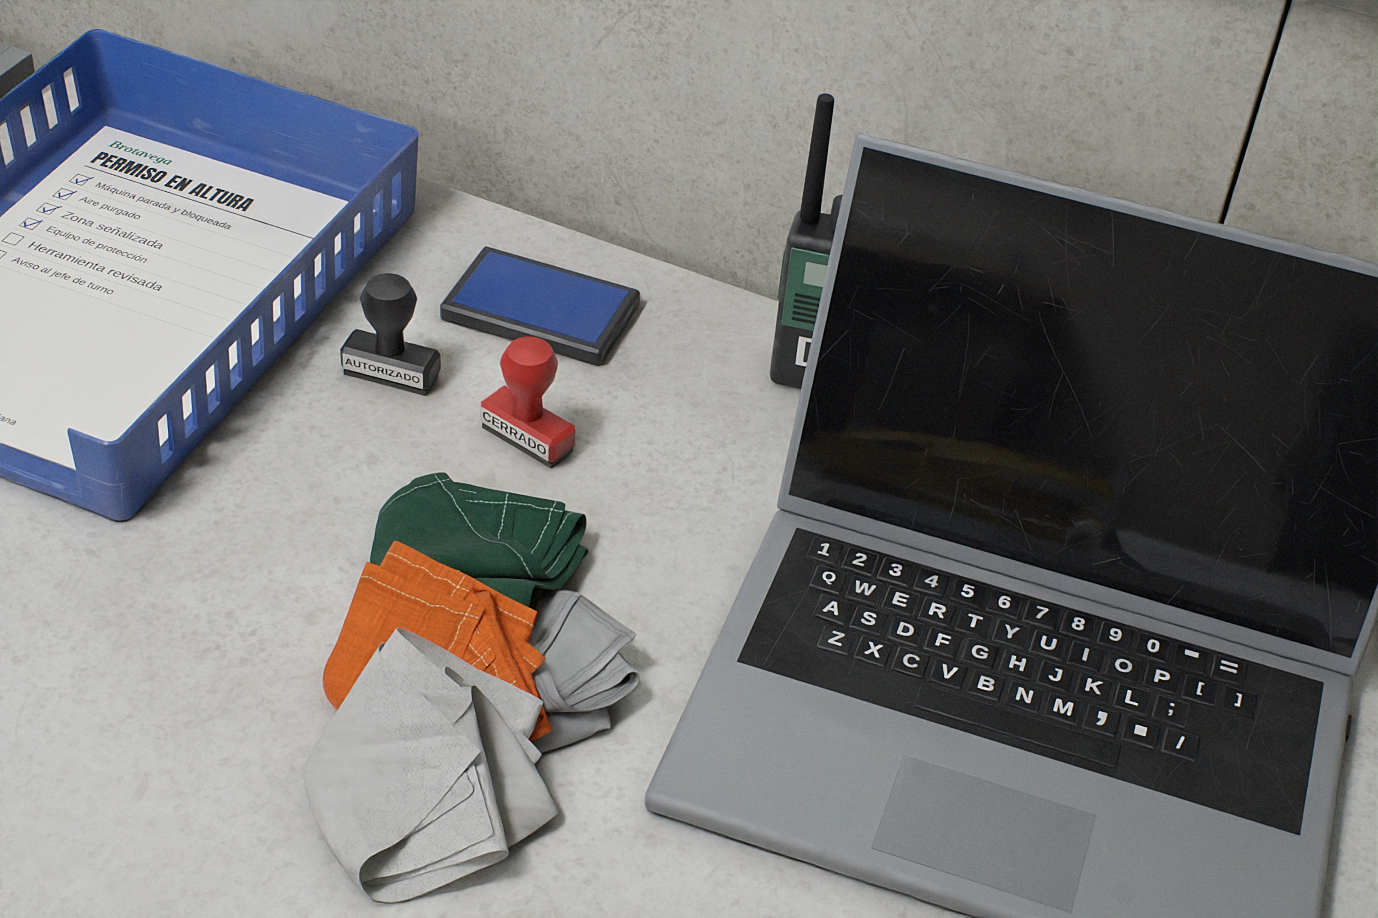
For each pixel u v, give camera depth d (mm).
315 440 1216
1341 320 1044
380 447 1216
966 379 1114
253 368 1234
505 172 1450
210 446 1206
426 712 1009
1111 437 1102
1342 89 1142
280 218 1362
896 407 1132
